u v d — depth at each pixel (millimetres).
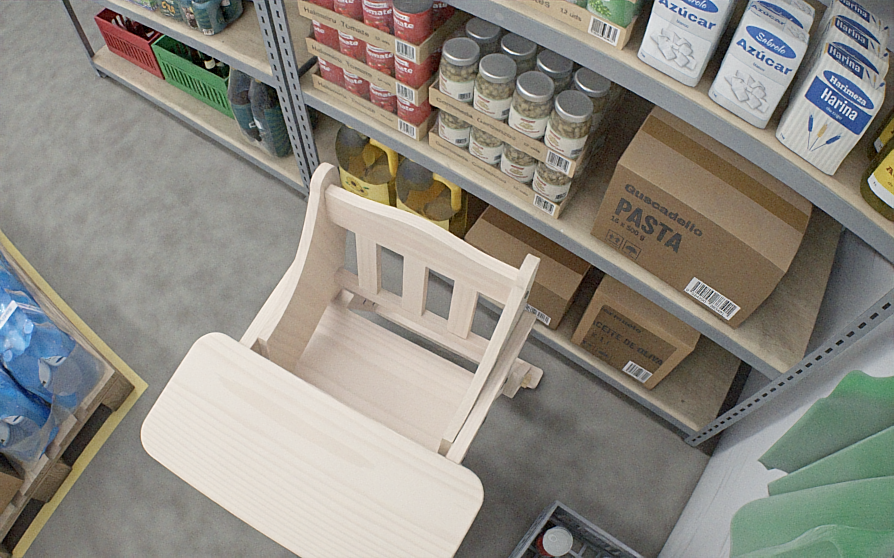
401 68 1161
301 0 1152
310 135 1548
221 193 1971
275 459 916
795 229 954
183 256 1871
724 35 834
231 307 1794
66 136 2119
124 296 1814
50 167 2055
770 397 1169
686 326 1313
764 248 939
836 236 1224
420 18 1041
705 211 967
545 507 1518
